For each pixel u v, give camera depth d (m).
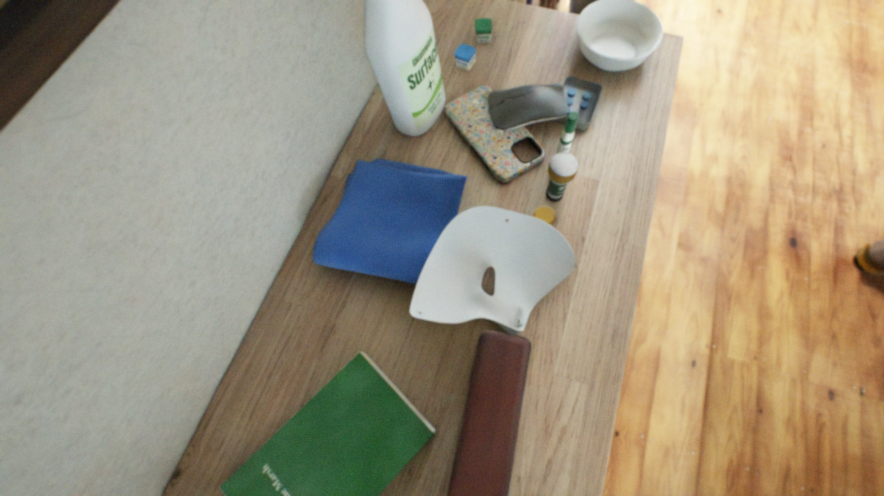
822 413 1.173
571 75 0.520
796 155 1.497
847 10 1.768
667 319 1.279
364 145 0.484
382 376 0.371
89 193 0.232
